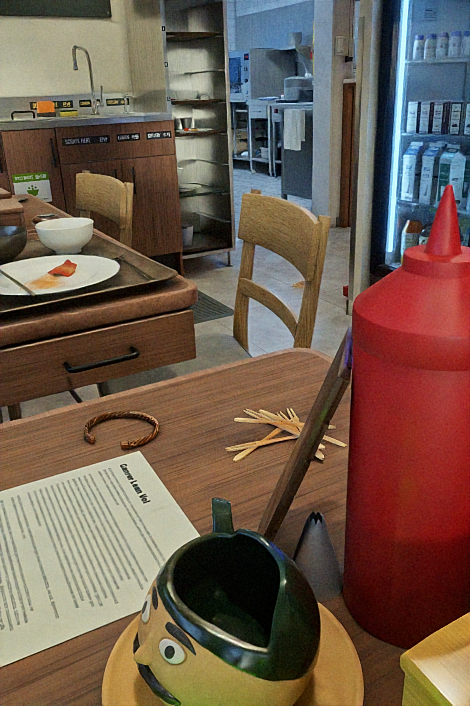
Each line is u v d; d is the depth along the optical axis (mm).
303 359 691
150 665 273
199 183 3901
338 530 425
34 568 400
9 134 2855
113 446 536
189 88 3733
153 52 3259
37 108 3305
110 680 306
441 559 307
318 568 363
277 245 1308
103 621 358
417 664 230
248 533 304
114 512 451
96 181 1810
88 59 3335
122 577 390
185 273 3693
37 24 3297
